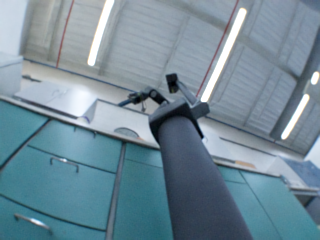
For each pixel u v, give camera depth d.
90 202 0.470
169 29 3.792
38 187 0.423
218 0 3.492
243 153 3.004
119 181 0.609
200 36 3.915
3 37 1.400
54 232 0.331
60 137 0.680
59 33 3.549
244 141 3.753
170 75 1.330
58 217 0.375
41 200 0.392
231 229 0.242
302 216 0.749
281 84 4.680
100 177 0.584
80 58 3.931
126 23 3.633
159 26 3.738
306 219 0.728
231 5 3.580
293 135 5.811
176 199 0.353
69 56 3.866
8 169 0.410
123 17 3.589
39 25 3.325
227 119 5.143
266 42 4.072
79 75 3.446
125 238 0.405
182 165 0.425
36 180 0.440
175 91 1.396
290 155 4.519
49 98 1.455
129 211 0.498
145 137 2.180
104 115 2.287
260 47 3.336
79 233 0.364
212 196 0.315
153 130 0.725
